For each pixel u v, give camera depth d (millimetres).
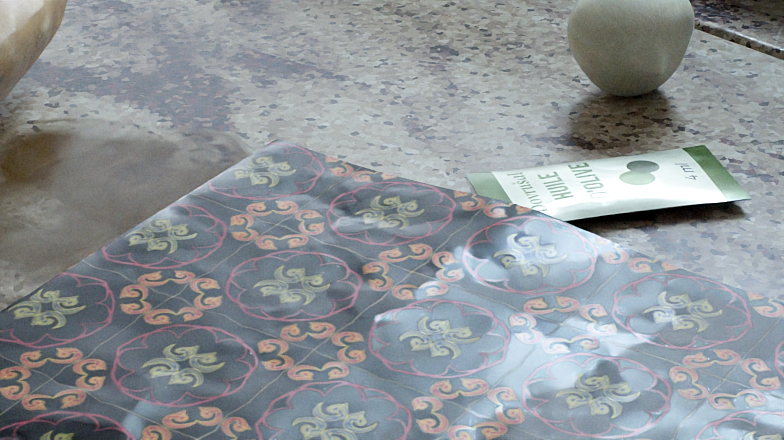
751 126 614
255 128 611
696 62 656
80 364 490
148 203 566
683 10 613
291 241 545
